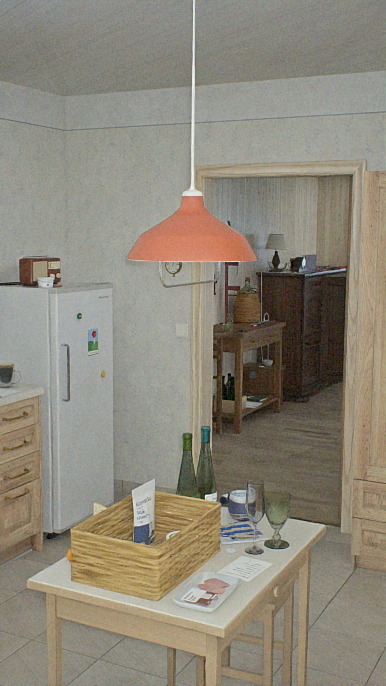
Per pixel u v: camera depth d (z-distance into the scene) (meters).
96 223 5.223
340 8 3.101
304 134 4.534
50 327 4.344
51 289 4.306
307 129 4.523
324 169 4.491
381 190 3.886
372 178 3.891
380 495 4.066
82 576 2.234
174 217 2.304
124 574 2.168
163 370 5.126
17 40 3.673
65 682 3.118
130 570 2.161
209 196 4.923
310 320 8.348
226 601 2.142
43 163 5.076
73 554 2.242
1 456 4.016
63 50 3.871
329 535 4.645
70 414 4.482
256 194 8.109
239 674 2.892
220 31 3.476
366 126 4.374
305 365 8.306
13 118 4.797
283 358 8.261
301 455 6.292
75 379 4.501
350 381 4.567
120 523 2.477
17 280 4.932
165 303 5.062
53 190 5.185
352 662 3.279
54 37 3.609
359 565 4.199
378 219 3.906
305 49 3.808
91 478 4.713
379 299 3.950
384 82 4.304
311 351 8.409
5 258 4.820
